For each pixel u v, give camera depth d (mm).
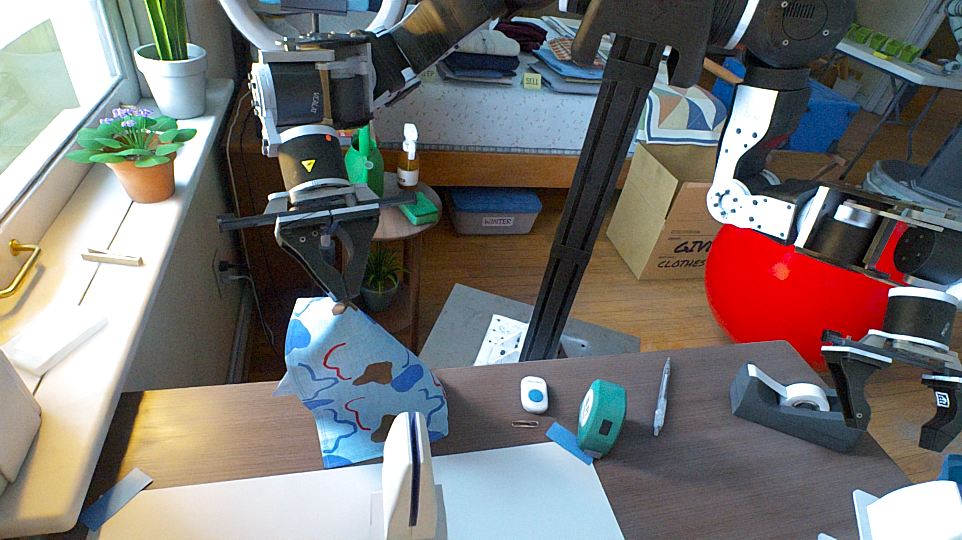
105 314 573
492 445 569
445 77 1887
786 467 602
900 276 1401
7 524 394
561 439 587
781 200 588
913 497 424
